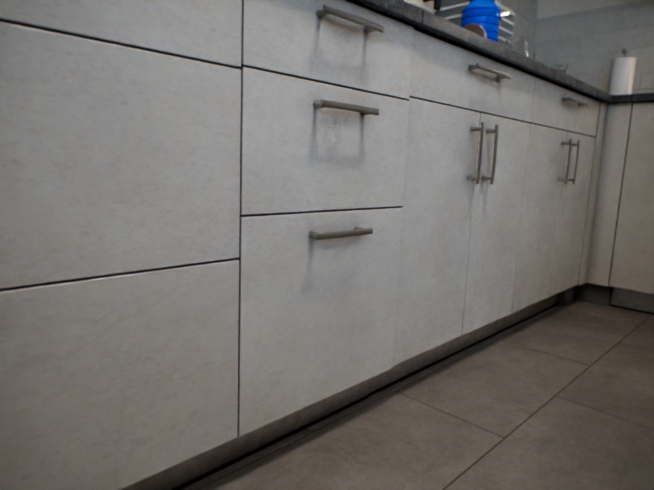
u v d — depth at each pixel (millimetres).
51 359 616
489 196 1418
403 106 1063
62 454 642
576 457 1011
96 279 643
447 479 924
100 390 667
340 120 929
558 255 1901
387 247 1091
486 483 916
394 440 1049
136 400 707
